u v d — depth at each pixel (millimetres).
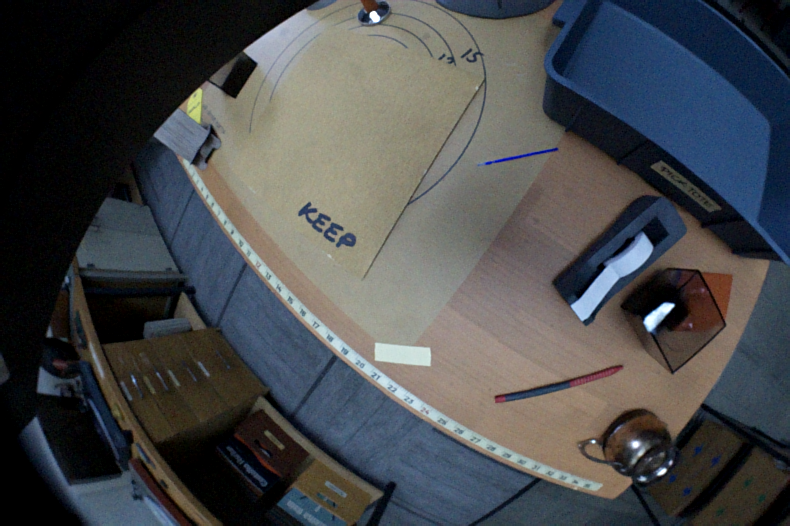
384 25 405
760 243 192
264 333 1201
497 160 332
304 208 354
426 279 318
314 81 396
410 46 388
